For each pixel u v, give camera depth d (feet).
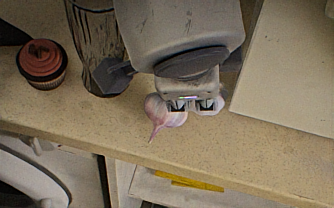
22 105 2.552
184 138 2.590
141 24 1.187
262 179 2.573
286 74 2.213
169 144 2.573
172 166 2.567
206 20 1.169
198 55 1.216
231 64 1.674
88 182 3.583
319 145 2.654
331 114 2.408
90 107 2.585
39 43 2.434
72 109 2.572
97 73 1.675
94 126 2.559
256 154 2.606
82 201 4.004
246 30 2.797
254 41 2.068
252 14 2.739
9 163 3.354
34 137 2.879
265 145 2.624
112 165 3.063
